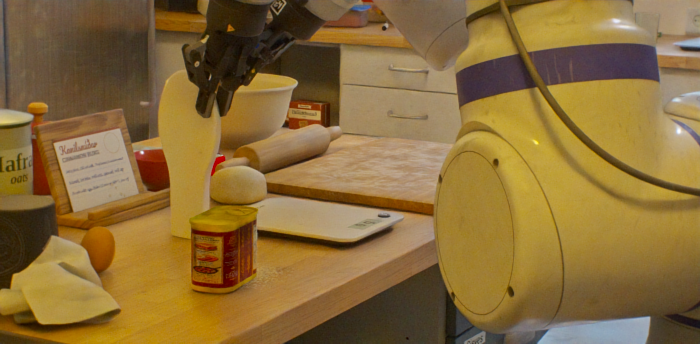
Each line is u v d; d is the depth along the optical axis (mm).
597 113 1031
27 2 4300
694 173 1059
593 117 1030
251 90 2458
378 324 2107
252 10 1733
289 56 5426
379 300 2099
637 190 1034
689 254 1052
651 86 1063
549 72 1033
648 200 1036
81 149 1999
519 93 1041
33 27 4335
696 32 4666
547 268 1005
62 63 4470
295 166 2288
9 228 1581
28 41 4322
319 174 2227
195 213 1862
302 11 1888
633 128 1040
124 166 2070
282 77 2644
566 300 1027
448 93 4512
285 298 1612
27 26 4311
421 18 1815
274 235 1904
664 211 1039
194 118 1846
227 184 2071
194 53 1738
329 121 4875
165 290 1637
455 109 4502
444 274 1116
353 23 4778
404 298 2077
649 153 1047
